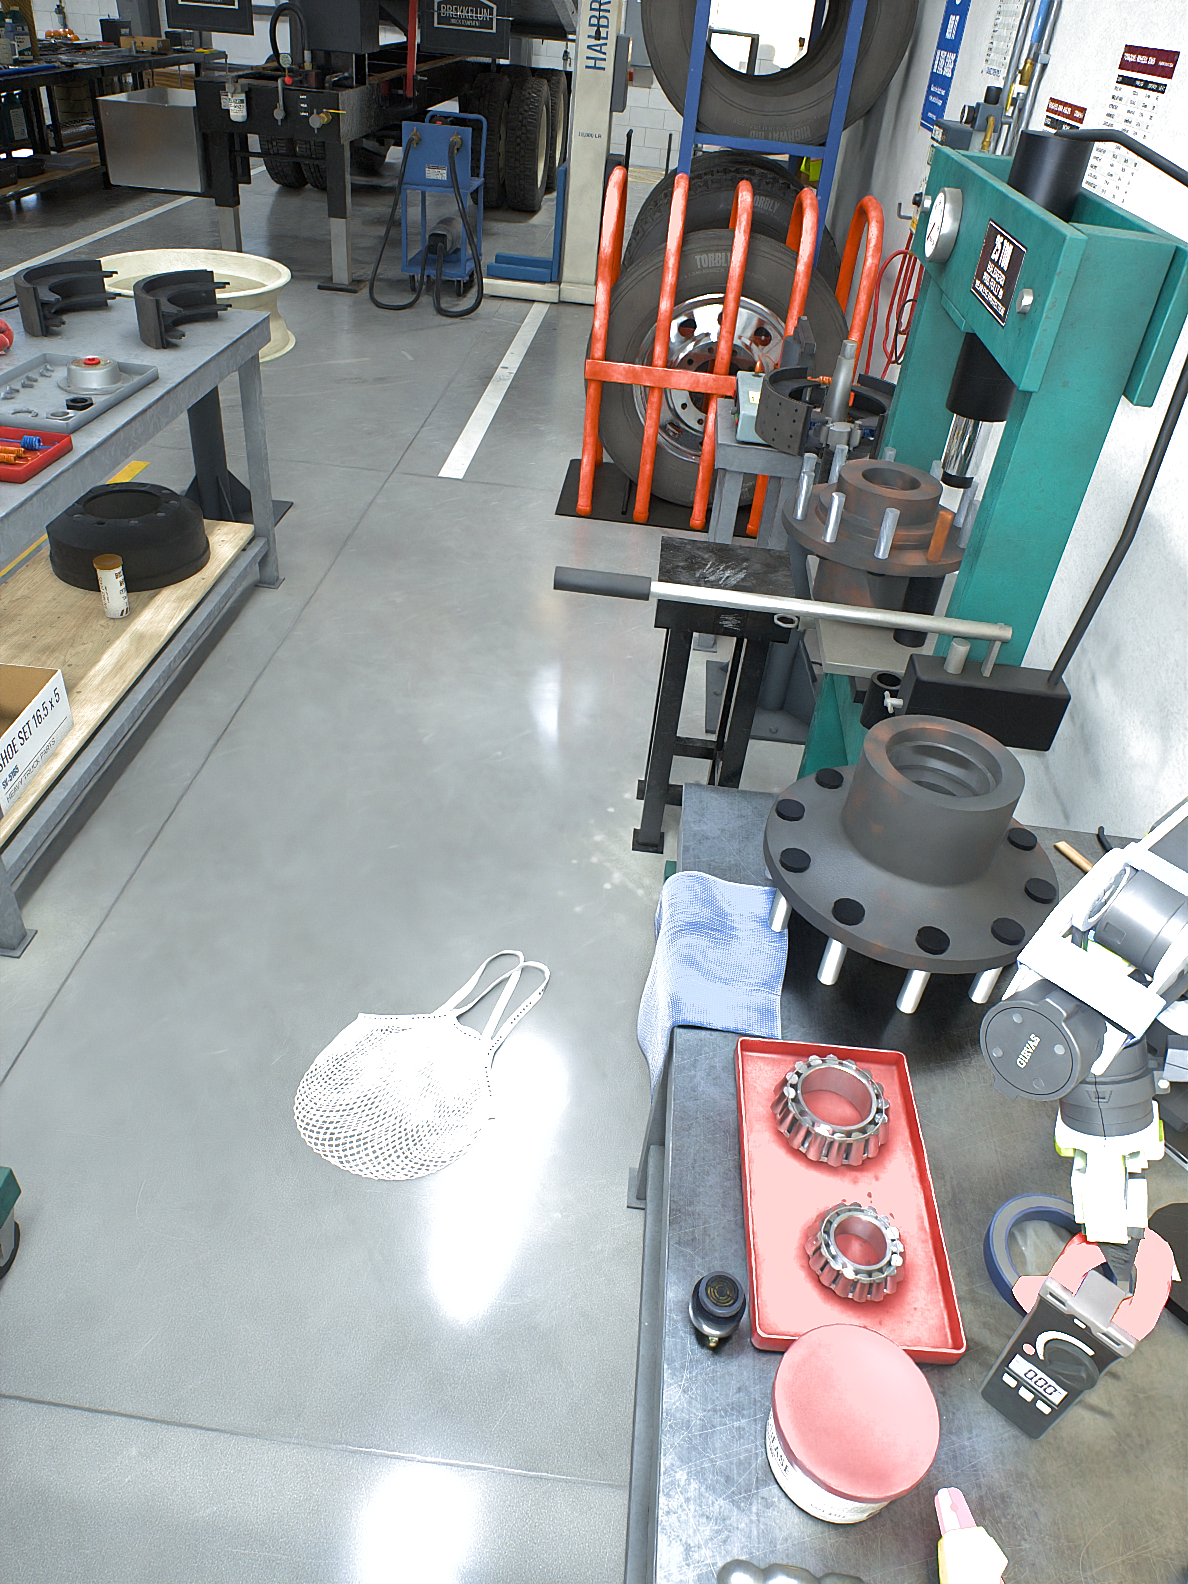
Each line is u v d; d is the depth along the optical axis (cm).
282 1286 174.3
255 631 337.1
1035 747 138.7
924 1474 70.7
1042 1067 61.4
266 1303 171.8
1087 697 186.4
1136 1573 73.4
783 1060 107.2
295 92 606.0
